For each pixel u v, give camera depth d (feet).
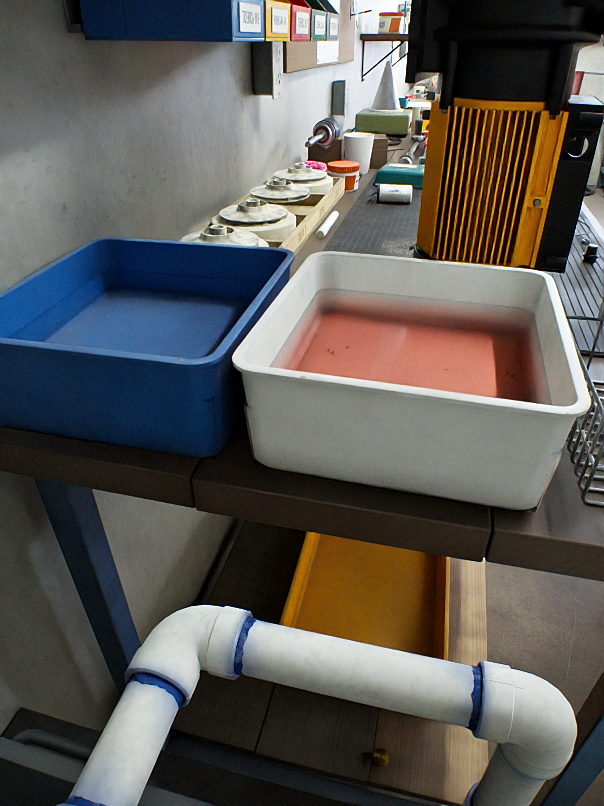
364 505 1.341
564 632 4.265
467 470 1.269
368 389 1.184
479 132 1.895
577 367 1.244
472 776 2.799
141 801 1.061
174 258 2.036
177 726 3.026
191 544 3.597
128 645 2.386
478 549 1.312
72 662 2.374
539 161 1.877
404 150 5.514
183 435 1.436
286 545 4.128
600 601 4.496
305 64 4.453
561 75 1.715
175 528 3.305
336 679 1.026
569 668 4.014
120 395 1.400
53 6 1.721
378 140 4.596
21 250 1.760
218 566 4.212
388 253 2.837
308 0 2.770
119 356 1.300
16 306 1.669
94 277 2.047
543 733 0.945
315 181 3.622
